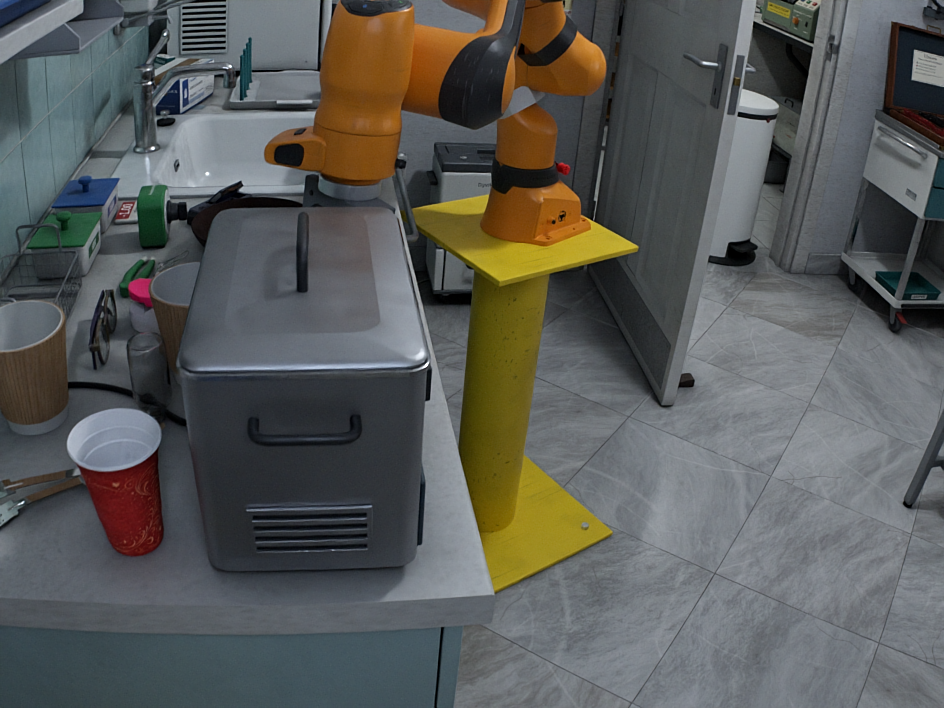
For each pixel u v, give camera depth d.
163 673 0.651
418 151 2.874
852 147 3.164
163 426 0.791
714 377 2.639
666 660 1.641
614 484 2.143
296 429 0.564
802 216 3.296
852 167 3.214
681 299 2.312
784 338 2.912
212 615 0.614
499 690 1.551
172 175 1.474
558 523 1.980
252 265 0.641
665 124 2.418
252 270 0.634
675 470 2.211
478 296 1.652
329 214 0.740
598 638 1.688
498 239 1.564
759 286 3.273
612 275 2.916
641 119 2.610
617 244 1.596
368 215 0.747
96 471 0.574
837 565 1.908
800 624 1.735
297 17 1.980
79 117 1.384
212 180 1.704
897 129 2.868
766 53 4.449
